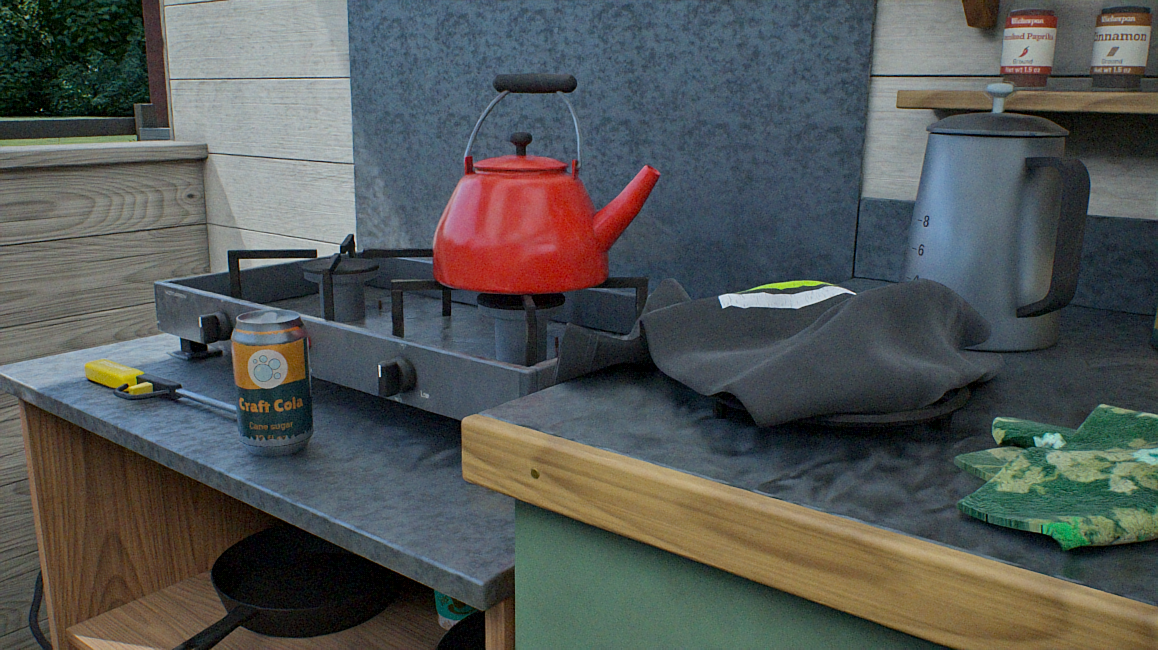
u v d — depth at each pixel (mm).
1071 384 673
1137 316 892
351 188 1602
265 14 1660
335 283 1143
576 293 1153
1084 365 723
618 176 1249
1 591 1684
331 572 1347
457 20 1373
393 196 1525
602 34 1224
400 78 1467
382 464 831
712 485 489
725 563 484
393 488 781
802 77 1070
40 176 1629
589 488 532
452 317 1198
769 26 1083
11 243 1609
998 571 402
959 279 758
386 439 892
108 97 42838
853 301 589
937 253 770
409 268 1330
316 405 986
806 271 1110
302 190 1686
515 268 903
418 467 826
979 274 750
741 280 1165
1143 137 885
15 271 1621
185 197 1848
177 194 1834
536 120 1317
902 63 1009
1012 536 436
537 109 1312
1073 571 404
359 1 1492
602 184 1268
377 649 1170
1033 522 424
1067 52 911
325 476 804
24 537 1702
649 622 555
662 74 1181
